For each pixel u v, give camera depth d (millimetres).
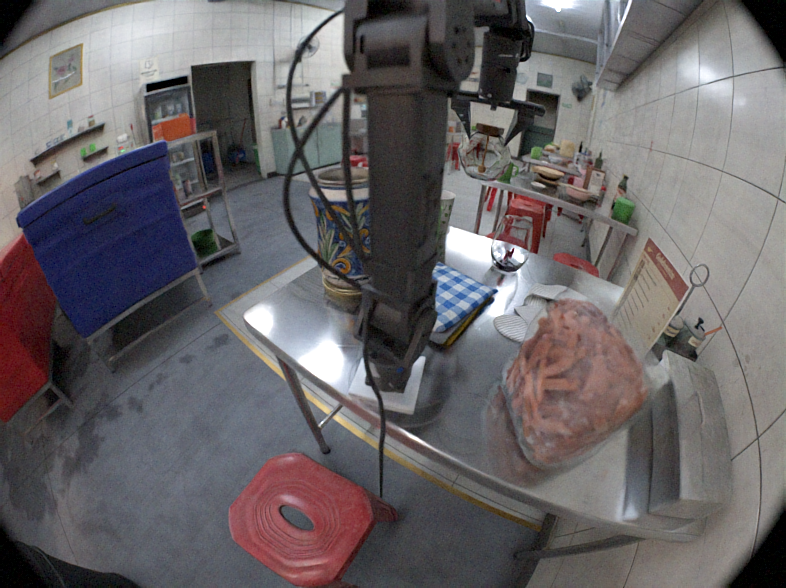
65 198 595
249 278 1842
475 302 468
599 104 3231
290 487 461
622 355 206
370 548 627
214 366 1206
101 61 1195
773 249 126
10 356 387
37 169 1102
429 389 354
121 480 603
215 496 700
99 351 947
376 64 153
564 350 237
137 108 2003
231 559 513
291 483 468
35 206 454
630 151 1286
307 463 509
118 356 1064
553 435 230
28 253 765
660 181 761
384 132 182
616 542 232
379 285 276
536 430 254
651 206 851
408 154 181
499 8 179
